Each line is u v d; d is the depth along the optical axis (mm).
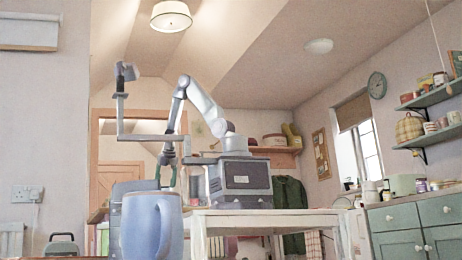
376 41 4099
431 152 3631
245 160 1865
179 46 4939
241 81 4919
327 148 5067
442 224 2844
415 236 3056
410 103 3587
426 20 3743
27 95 2772
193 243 1534
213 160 1876
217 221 1569
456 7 3457
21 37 2855
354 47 4204
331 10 3567
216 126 2005
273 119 5834
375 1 3460
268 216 1613
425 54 3737
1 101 2733
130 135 1873
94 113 5456
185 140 1888
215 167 1894
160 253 575
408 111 3895
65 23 2982
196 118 5665
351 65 4593
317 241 4199
